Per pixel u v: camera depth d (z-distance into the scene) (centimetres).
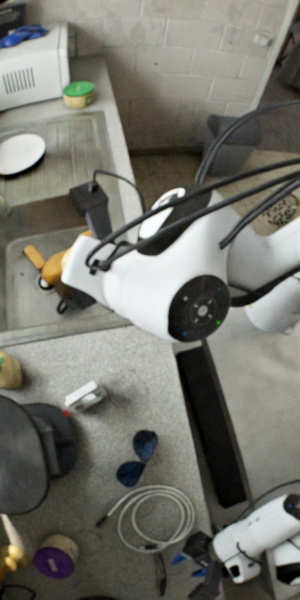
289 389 74.1
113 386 71.8
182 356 142.7
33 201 84.6
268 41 113.3
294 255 33.8
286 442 70.0
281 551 41.3
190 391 138.6
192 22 102.2
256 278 36.6
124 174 90.0
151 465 67.1
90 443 67.4
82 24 94.5
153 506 64.0
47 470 36.2
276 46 116.4
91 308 94.4
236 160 190.7
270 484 66.4
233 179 17.1
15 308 92.1
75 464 63.2
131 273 33.6
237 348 76.0
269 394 73.3
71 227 101.2
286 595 55.1
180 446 69.0
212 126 170.9
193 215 21.8
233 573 41.1
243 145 173.6
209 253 30.0
